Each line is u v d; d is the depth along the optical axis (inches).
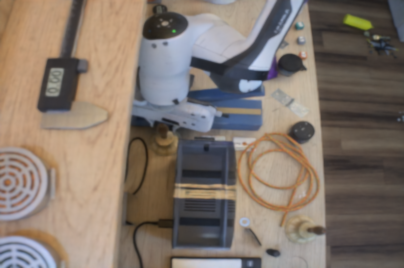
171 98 24.32
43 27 13.93
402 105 76.35
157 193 33.48
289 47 39.33
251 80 21.14
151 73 21.99
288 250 32.05
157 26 20.00
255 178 34.26
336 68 78.77
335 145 72.61
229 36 21.57
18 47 13.59
